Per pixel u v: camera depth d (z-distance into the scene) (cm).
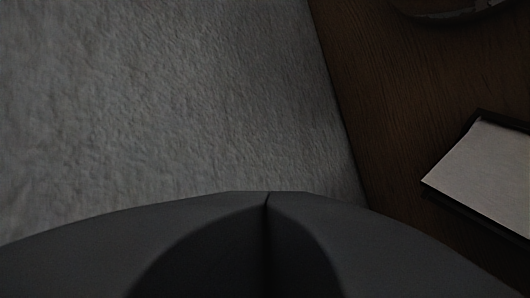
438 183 10.8
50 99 9.5
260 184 14.8
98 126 10.3
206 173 12.7
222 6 17.5
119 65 11.6
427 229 17.6
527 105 13.9
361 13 21.1
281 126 17.6
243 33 18.1
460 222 16.2
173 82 13.1
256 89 17.1
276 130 17.1
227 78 15.7
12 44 9.4
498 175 10.3
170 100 12.7
